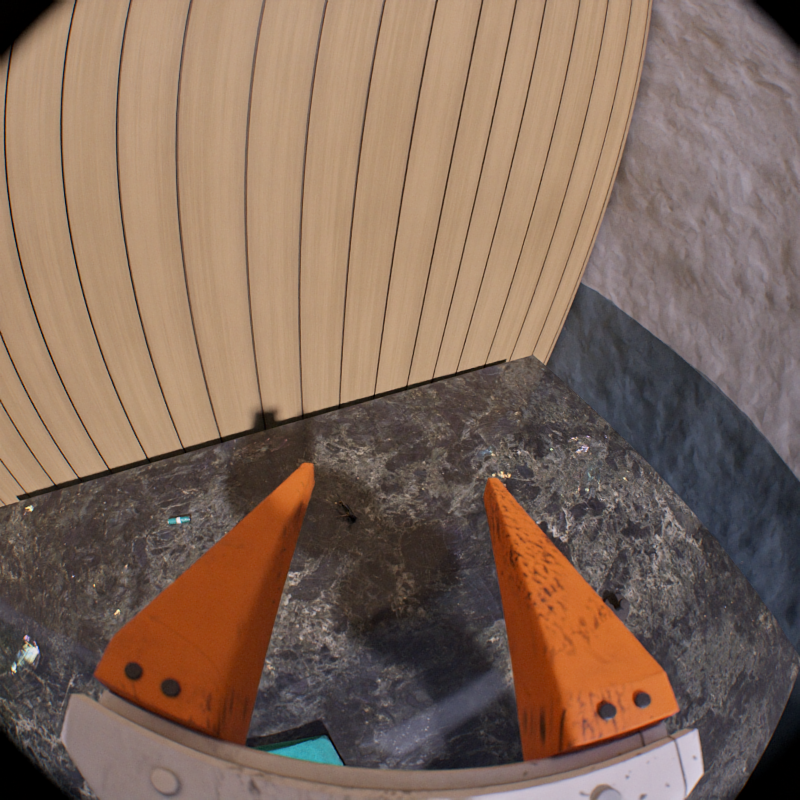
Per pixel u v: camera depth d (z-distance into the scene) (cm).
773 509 63.4
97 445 63.7
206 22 27.4
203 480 61.0
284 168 52.2
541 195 82.2
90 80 23.5
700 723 30.3
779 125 35.3
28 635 26.8
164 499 56.1
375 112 52.0
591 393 122.3
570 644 6.7
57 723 18.2
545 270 102.2
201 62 32.3
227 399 77.2
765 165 45.5
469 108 58.3
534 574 9.1
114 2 15.3
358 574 53.8
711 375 80.2
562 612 7.7
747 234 58.9
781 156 39.7
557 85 60.3
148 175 40.5
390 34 41.6
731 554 76.5
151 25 22.8
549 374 102.2
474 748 33.8
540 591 8.5
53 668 25.5
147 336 57.8
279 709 35.3
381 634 46.9
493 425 83.3
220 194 49.6
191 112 37.5
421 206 70.1
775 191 46.3
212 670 5.3
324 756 29.8
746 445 72.1
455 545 60.0
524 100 60.9
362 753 32.2
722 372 76.7
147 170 39.9
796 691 35.7
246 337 70.2
